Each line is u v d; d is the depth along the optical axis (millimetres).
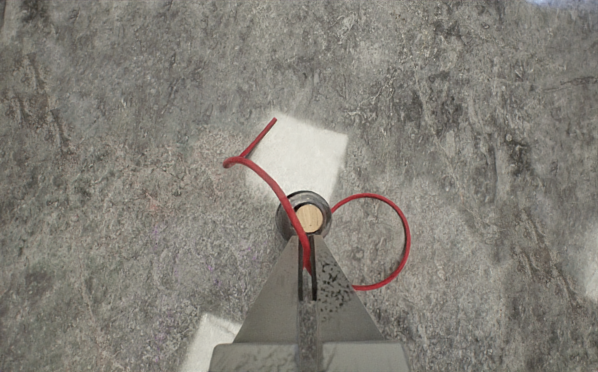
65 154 240
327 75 265
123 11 259
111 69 252
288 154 253
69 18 255
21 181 235
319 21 271
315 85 263
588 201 268
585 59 286
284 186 250
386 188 256
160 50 257
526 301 252
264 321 100
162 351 227
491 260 254
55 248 231
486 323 247
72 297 227
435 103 269
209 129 251
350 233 248
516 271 255
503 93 275
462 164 264
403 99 267
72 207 235
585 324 253
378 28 275
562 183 268
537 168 268
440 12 282
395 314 243
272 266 240
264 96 258
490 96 274
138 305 230
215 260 238
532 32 286
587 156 273
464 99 272
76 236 233
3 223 230
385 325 241
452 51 277
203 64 258
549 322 251
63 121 243
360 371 81
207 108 253
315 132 258
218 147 250
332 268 122
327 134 258
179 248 237
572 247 261
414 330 242
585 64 286
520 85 278
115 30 256
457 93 272
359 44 271
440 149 264
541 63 282
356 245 248
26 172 236
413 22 278
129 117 248
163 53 257
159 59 256
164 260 235
